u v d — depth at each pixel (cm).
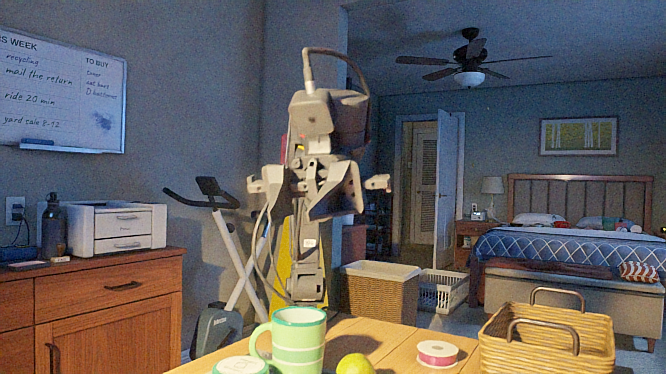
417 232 792.8
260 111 295.8
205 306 257.5
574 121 530.2
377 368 76.3
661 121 484.3
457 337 93.1
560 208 528.2
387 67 503.2
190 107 243.3
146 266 169.0
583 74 497.8
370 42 415.6
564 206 526.4
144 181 219.0
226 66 266.5
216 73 259.5
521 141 563.1
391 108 657.3
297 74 280.5
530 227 438.7
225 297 272.0
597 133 517.2
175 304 181.8
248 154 286.8
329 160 49.2
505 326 82.7
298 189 50.2
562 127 537.2
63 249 145.0
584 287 295.9
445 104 615.0
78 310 145.6
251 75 286.7
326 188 44.7
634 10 312.9
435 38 397.4
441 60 366.7
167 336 179.4
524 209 550.0
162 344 177.2
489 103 584.1
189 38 240.7
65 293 141.7
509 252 371.4
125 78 205.8
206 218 256.4
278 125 288.0
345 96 54.3
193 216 247.8
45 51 174.2
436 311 365.1
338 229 272.5
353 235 300.3
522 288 317.1
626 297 283.1
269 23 292.7
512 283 320.7
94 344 151.5
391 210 648.9
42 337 135.3
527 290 315.3
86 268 146.5
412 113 640.2
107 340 155.9
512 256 369.8
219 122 263.1
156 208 176.0
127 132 209.8
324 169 50.5
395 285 248.9
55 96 178.5
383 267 286.4
